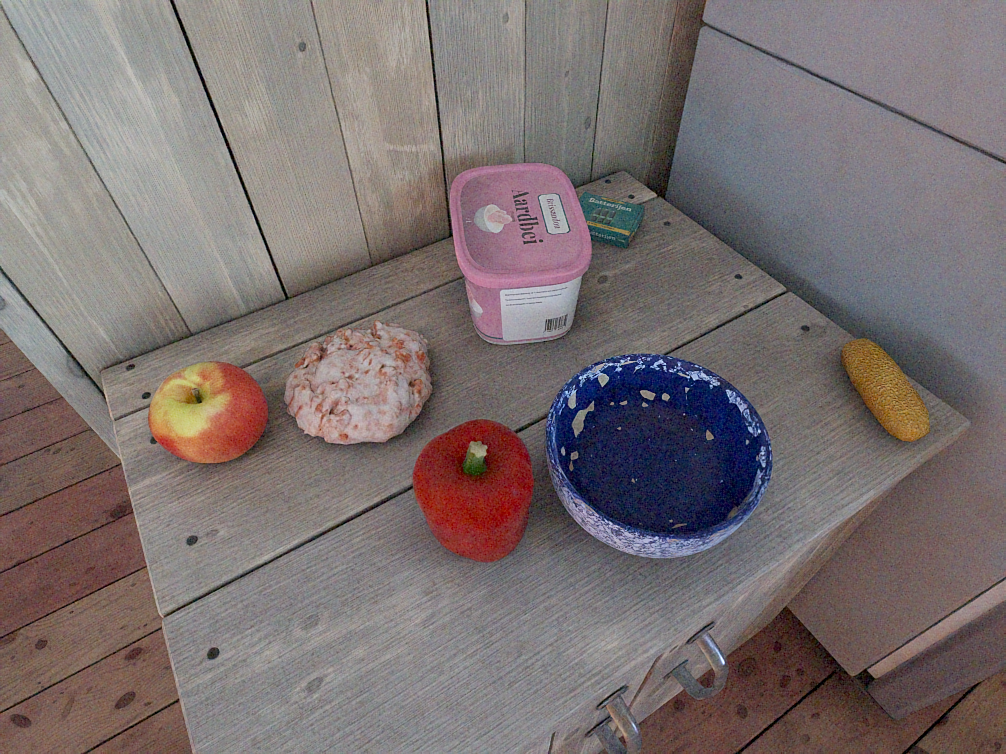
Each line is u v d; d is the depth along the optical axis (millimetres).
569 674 389
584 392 467
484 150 640
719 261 646
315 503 471
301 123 521
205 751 366
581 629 407
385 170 593
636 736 480
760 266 685
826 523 452
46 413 1243
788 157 597
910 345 568
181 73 451
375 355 513
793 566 572
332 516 464
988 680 891
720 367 551
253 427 477
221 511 468
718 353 562
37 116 423
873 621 767
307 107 515
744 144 635
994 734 847
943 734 848
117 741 863
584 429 482
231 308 602
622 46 647
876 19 479
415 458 496
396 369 508
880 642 772
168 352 577
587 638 403
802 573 666
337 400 493
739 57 598
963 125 458
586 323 591
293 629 411
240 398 462
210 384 462
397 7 501
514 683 386
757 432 423
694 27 681
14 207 450
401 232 652
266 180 538
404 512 465
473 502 371
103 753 854
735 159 653
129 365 566
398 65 533
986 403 530
